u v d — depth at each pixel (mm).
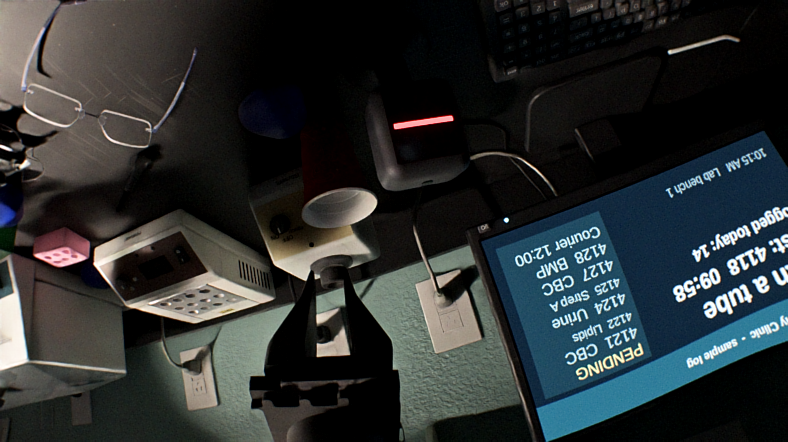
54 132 356
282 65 383
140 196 500
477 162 650
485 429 599
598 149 576
